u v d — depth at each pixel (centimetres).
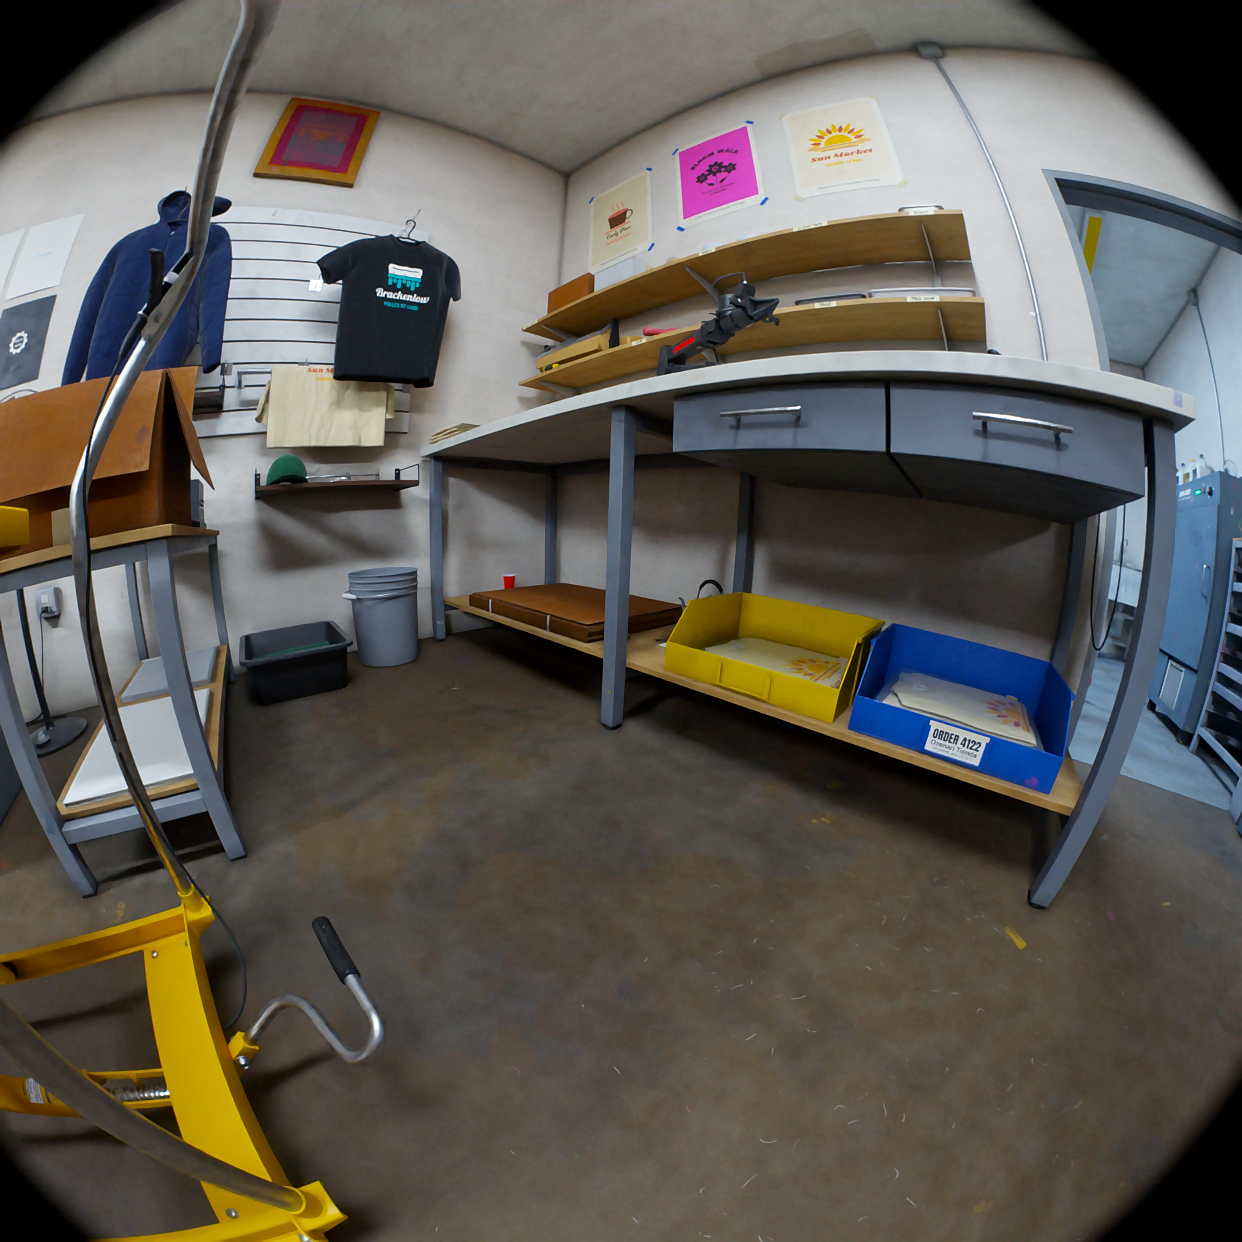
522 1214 17.4
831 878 65.3
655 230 150.8
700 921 59.1
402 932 53.5
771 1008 42.6
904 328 90.5
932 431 52.5
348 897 58.0
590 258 182.4
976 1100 19.4
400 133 105.9
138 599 105.6
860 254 91.1
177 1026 20.4
